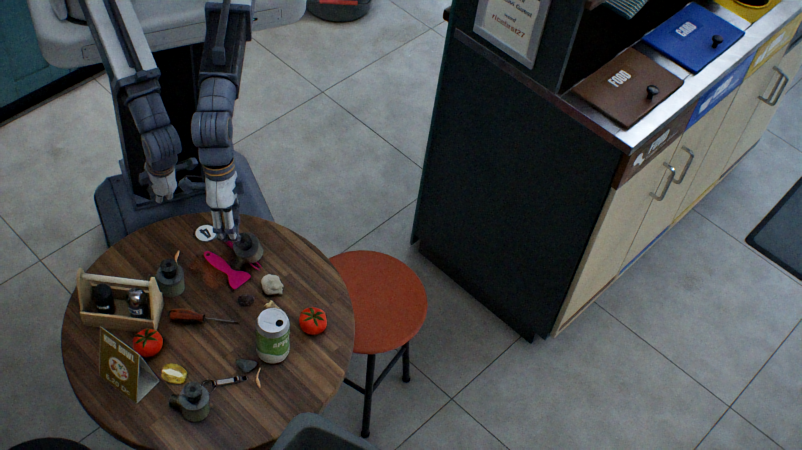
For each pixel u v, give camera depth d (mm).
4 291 2749
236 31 1742
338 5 3650
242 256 1949
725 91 2441
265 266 1997
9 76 3040
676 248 3132
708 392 2775
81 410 2529
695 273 3070
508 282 2719
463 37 2302
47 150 3129
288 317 1920
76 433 2484
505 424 2639
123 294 1881
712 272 3080
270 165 3187
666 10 2446
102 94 3328
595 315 2918
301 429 1612
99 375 1785
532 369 2767
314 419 1626
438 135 2588
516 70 2229
